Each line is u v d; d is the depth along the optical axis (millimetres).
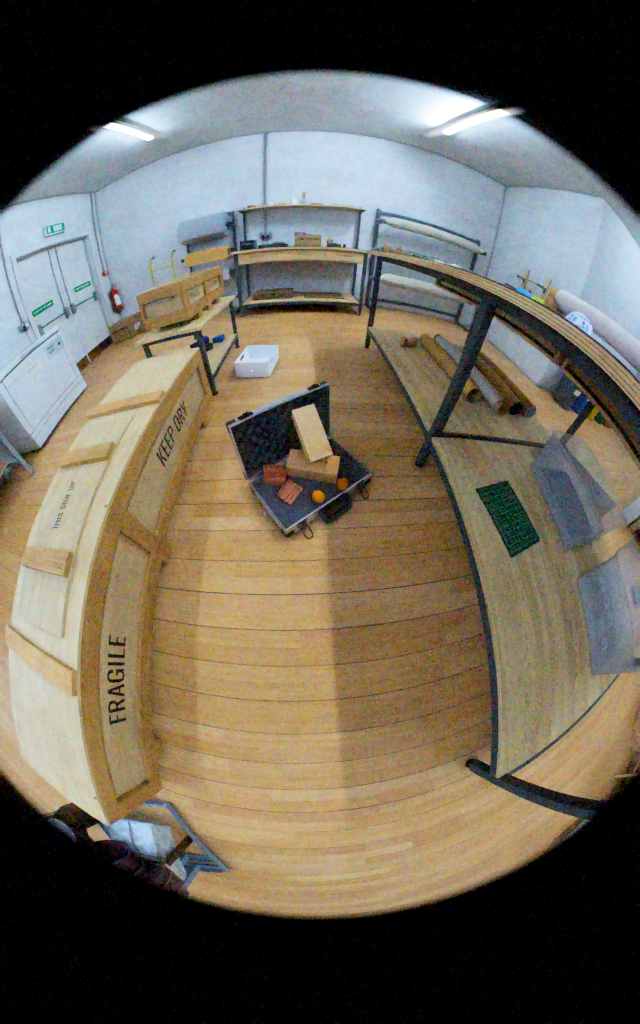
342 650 710
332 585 838
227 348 1577
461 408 1121
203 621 735
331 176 1193
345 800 366
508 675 451
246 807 321
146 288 2198
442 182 1010
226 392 1466
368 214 1700
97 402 1517
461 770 388
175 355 1027
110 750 230
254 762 456
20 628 263
